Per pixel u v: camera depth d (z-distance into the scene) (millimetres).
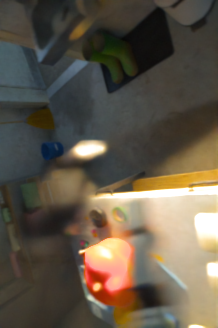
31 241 77
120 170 1972
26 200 2335
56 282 58
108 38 1377
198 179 1241
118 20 1420
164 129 1543
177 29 1325
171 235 668
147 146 1687
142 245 131
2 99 2203
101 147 137
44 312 53
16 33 1279
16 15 1144
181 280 677
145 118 1643
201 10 1126
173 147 1521
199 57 1267
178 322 714
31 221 79
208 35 1207
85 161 106
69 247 66
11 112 2488
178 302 706
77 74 2130
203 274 614
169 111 1483
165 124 1528
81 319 2354
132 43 1581
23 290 58
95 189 102
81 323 2294
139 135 1722
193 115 1367
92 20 861
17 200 2361
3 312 2072
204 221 515
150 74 1530
